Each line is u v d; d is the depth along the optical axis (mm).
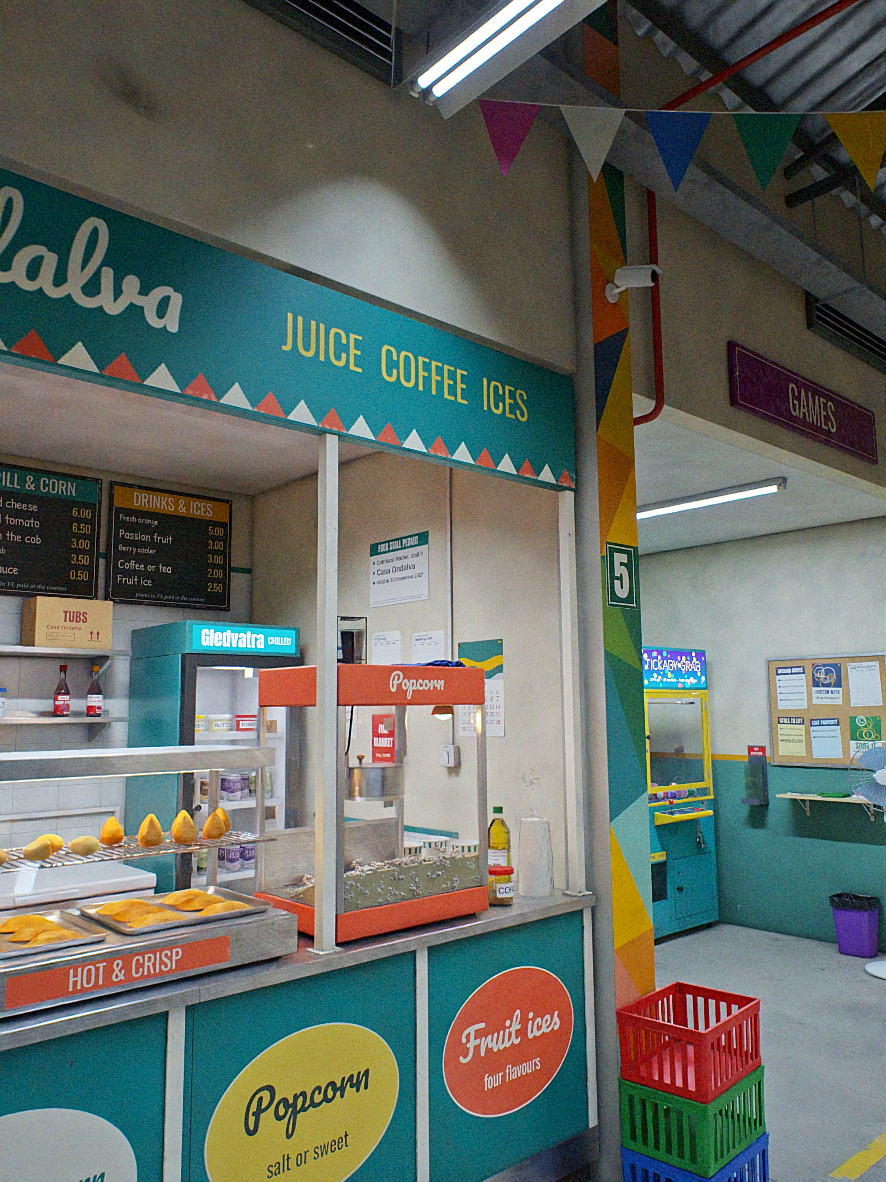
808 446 4440
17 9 2003
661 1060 2662
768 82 4155
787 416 4263
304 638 4546
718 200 3520
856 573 5875
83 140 2075
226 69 2361
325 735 2356
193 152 2268
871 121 2438
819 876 5895
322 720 2365
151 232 2166
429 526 3881
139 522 4568
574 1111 2830
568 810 3016
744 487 4910
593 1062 2901
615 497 3182
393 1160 2353
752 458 4401
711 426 3891
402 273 2711
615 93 3456
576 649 3082
